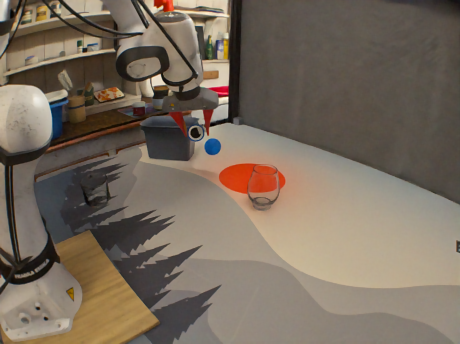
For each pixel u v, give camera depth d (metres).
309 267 0.523
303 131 1.187
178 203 0.735
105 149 1.282
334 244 0.586
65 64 1.405
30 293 0.289
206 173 0.904
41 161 1.028
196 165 0.959
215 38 2.248
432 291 0.404
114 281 0.452
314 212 0.709
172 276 0.495
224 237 0.613
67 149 1.120
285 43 1.109
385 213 0.695
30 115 0.215
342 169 0.964
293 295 0.457
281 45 1.122
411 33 0.685
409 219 0.660
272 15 1.091
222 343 0.363
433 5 0.560
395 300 0.410
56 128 1.049
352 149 1.042
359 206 0.733
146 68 0.483
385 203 0.745
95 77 1.611
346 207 0.729
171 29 0.443
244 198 0.769
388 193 0.801
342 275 0.495
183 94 0.596
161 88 1.406
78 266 0.471
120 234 0.599
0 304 0.258
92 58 1.536
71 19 1.112
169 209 0.707
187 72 0.534
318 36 0.976
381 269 0.496
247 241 0.602
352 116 1.000
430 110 0.742
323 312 0.414
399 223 0.646
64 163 1.129
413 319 0.354
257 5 1.119
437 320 0.330
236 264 0.535
